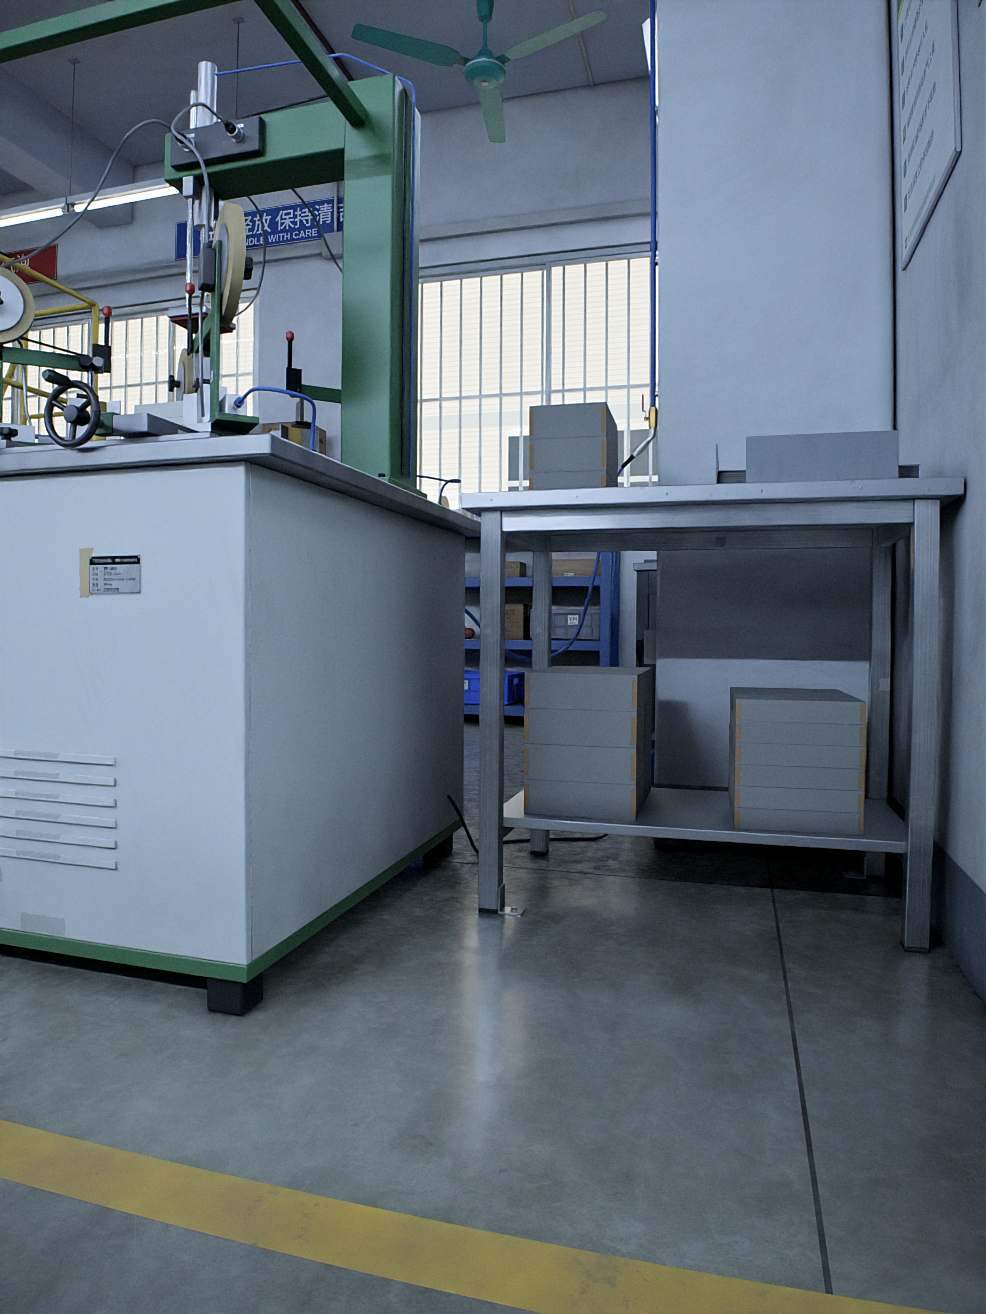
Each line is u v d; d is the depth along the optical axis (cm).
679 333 208.0
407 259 158.3
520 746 392.4
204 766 115.6
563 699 165.6
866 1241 73.1
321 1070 103.4
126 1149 86.2
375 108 151.6
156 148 548.3
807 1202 78.7
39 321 598.1
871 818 164.2
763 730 154.5
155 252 565.8
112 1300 65.8
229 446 111.2
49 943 123.8
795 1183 81.6
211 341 135.8
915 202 169.0
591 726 164.1
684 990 127.5
